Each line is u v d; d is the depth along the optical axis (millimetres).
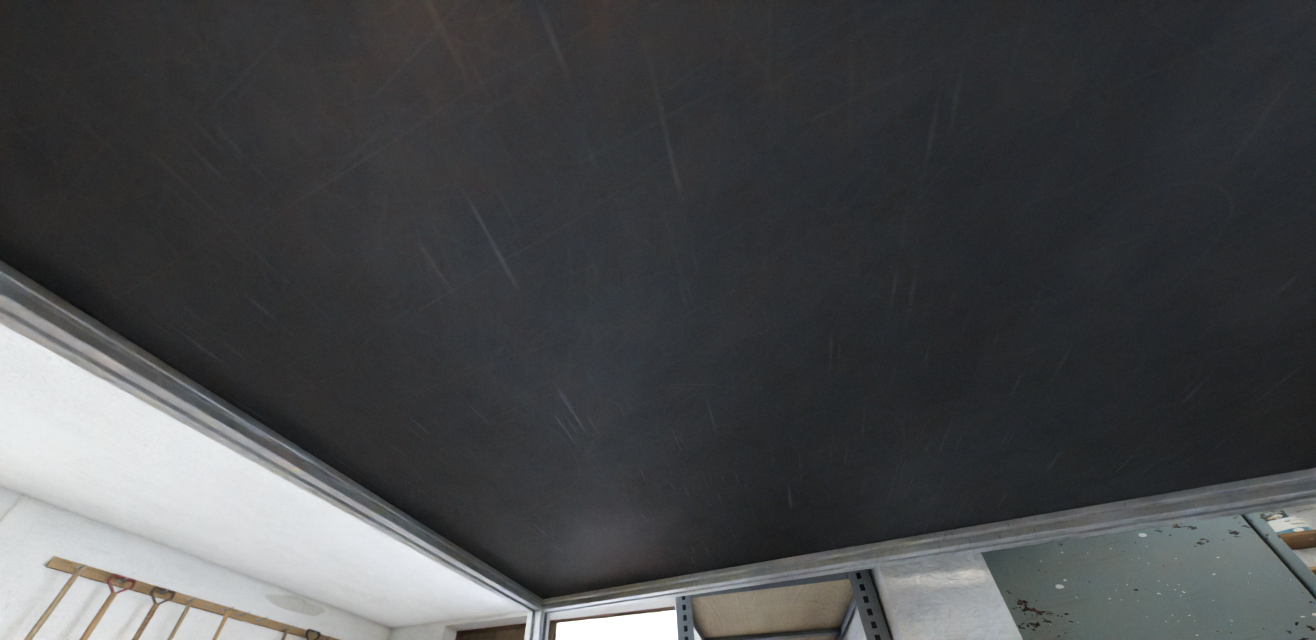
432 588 3567
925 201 295
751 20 227
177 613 3034
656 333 395
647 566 864
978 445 508
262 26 237
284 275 362
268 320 401
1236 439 481
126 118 274
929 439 503
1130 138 262
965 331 379
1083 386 426
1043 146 267
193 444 1974
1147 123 255
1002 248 319
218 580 3298
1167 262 322
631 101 257
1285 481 524
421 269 352
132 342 430
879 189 290
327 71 251
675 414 485
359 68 249
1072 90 245
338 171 295
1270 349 382
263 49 244
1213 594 645
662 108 259
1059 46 230
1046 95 247
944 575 760
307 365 446
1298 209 290
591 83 251
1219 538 670
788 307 367
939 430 489
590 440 531
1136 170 275
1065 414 459
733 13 225
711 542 759
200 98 264
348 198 309
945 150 270
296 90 259
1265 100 245
